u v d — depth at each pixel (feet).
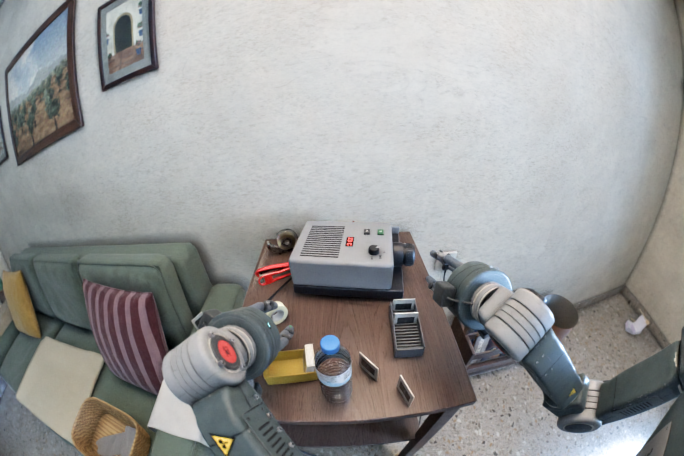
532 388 3.153
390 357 1.595
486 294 1.056
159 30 1.657
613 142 2.349
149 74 1.886
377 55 2.016
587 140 2.375
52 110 1.728
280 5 1.719
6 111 1.364
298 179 2.619
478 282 1.120
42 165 2.110
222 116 2.228
